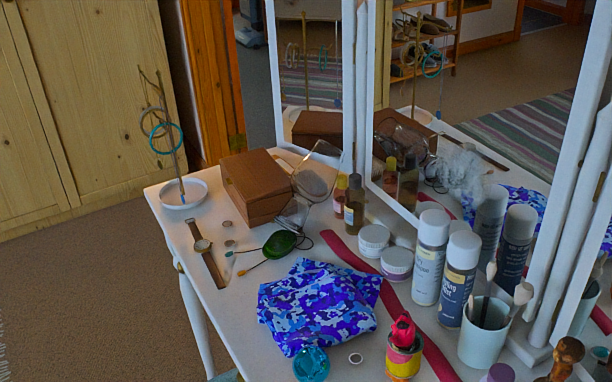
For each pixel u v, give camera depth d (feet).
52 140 7.086
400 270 2.968
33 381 5.472
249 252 3.319
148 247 7.291
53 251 7.298
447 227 2.574
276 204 3.498
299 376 2.386
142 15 6.894
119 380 5.469
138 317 6.216
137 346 5.849
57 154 7.219
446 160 2.720
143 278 6.776
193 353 5.747
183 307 6.328
